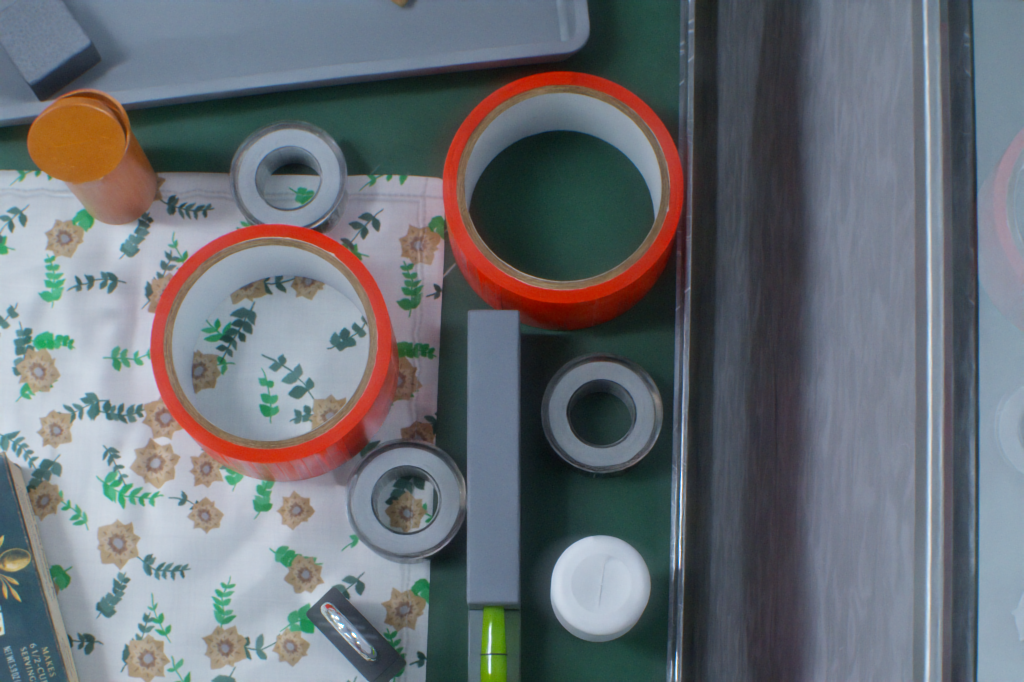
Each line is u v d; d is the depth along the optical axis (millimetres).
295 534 921
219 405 929
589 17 952
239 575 919
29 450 928
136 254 940
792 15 1077
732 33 1455
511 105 892
